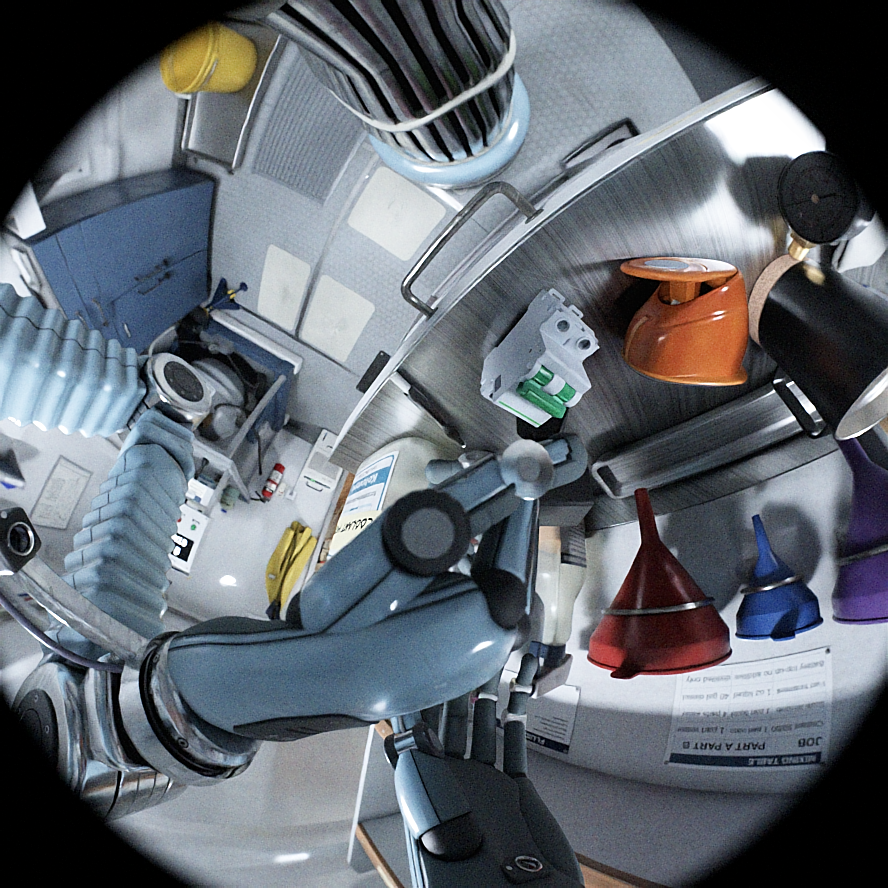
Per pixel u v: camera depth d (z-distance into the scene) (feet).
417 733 0.210
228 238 1.910
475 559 0.215
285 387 4.412
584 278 0.348
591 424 0.704
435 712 0.310
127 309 1.084
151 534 0.250
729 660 0.267
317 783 0.779
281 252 2.341
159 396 0.369
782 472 0.342
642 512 0.665
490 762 0.221
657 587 0.448
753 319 0.202
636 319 0.322
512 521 0.248
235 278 2.595
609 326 0.419
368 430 0.959
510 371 0.411
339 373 4.623
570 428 0.743
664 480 0.787
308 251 2.394
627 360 0.374
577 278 0.353
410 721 0.244
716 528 0.548
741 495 0.492
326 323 3.559
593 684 0.622
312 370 4.611
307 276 2.758
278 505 5.703
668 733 0.260
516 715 0.329
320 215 1.930
